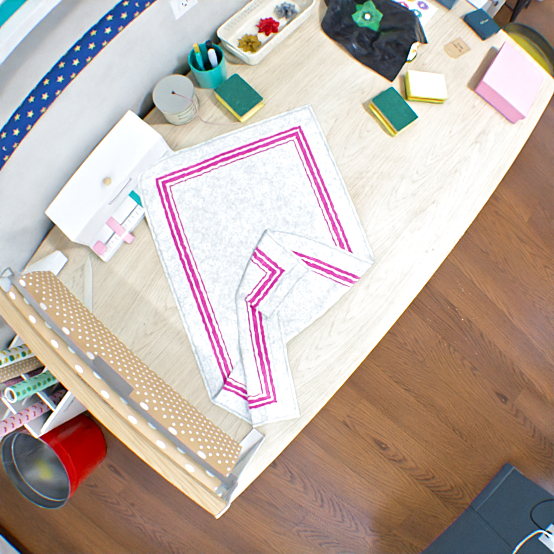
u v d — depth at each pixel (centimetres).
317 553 177.5
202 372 108.4
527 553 112.9
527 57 113.2
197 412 102.3
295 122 111.5
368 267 108.7
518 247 184.3
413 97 110.6
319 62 112.6
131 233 110.4
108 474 179.5
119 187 100.2
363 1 109.8
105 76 86.6
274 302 107.7
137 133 99.0
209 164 111.0
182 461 89.4
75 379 83.0
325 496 179.1
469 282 183.6
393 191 110.8
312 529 178.2
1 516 177.2
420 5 113.8
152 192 108.1
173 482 82.0
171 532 178.1
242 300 108.1
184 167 108.7
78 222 98.0
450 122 111.8
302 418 108.1
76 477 141.1
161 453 82.7
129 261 110.1
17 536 176.6
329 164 110.9
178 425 92.2
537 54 154.2
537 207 185.3
